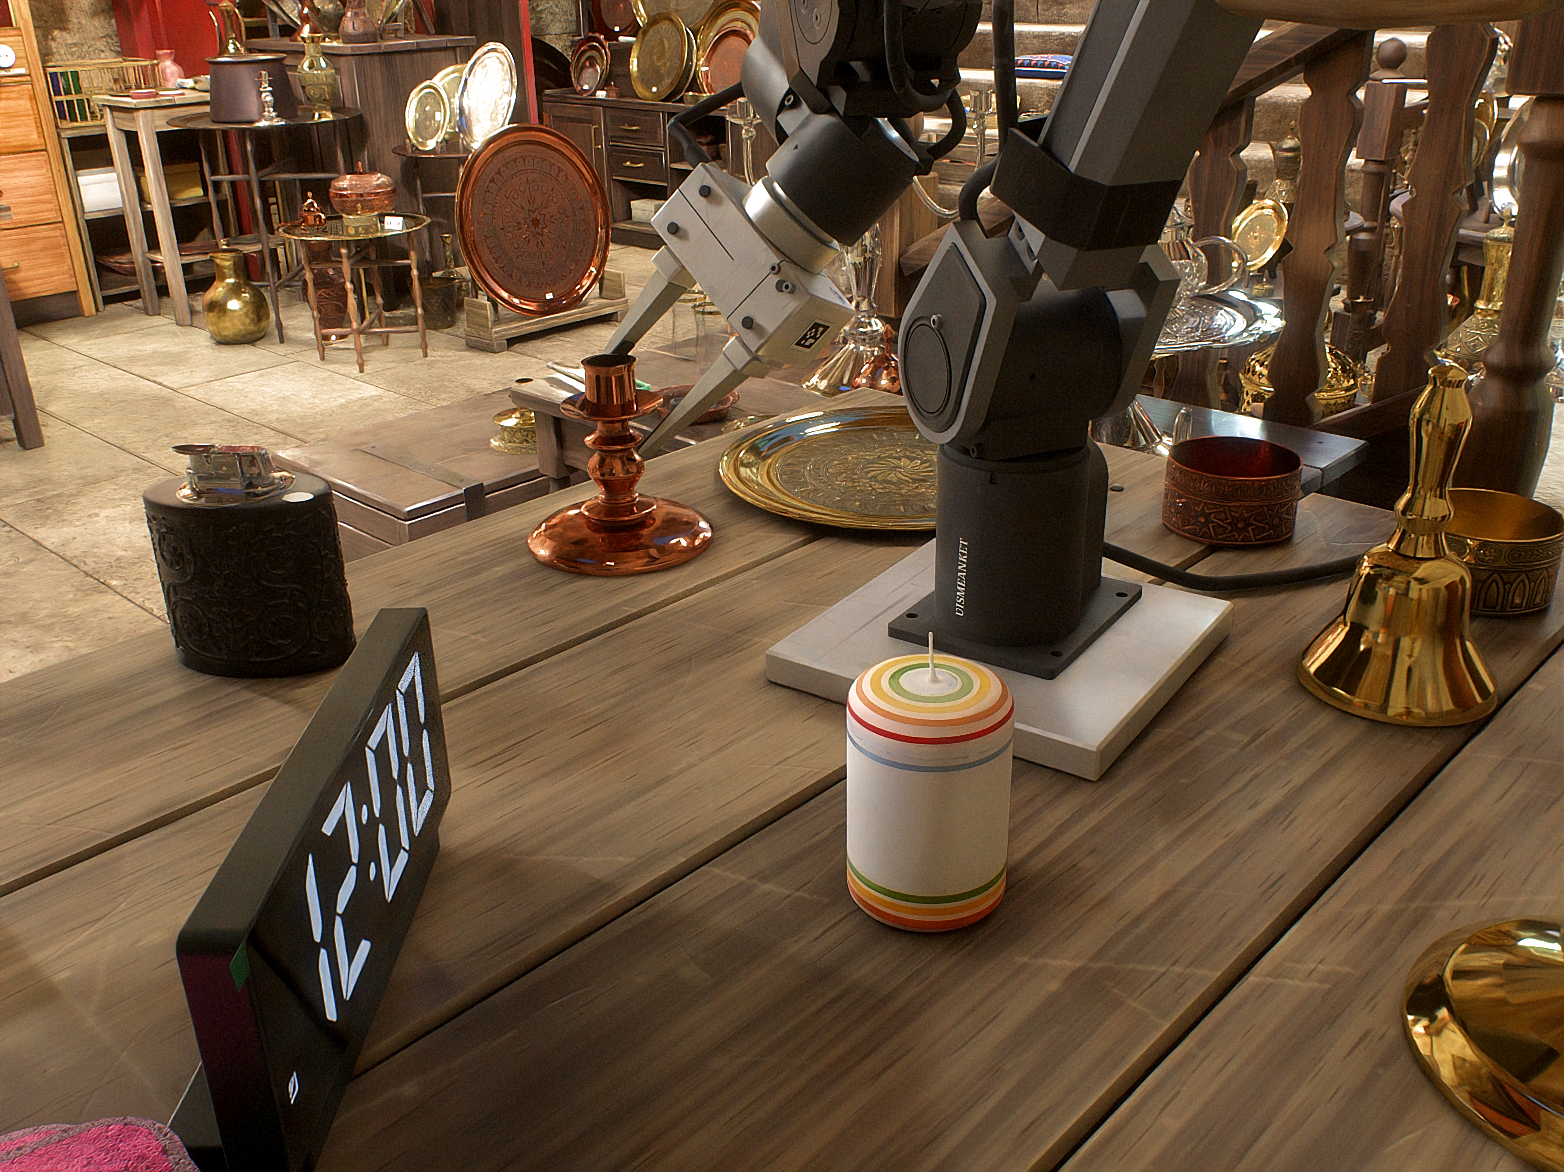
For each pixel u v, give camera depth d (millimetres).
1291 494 749
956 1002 437
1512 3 322
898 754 441
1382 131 3643
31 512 3281
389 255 4959
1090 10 6714
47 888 502
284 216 5081
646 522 769
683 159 5731
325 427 3819
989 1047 419
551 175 4594
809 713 603
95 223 5603
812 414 954
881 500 824
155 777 568
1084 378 570
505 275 4515
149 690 635
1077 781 550
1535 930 436
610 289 4836
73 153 5178
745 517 810
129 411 3994
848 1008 436
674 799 545
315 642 643
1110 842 513
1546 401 1581
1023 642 608
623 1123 396
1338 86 1623
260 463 622
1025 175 506
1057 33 6533
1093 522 639
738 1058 418
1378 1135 386
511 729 596
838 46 624
